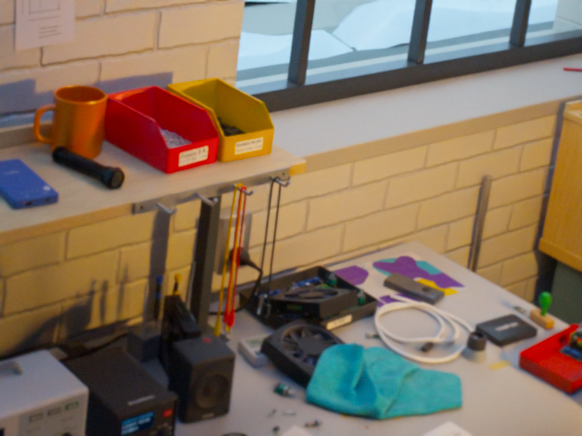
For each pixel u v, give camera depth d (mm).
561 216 3159
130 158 2079
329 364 2266
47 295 2249
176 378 2114
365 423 2172
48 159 2037
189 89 2231
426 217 2914
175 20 2265
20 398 1849
